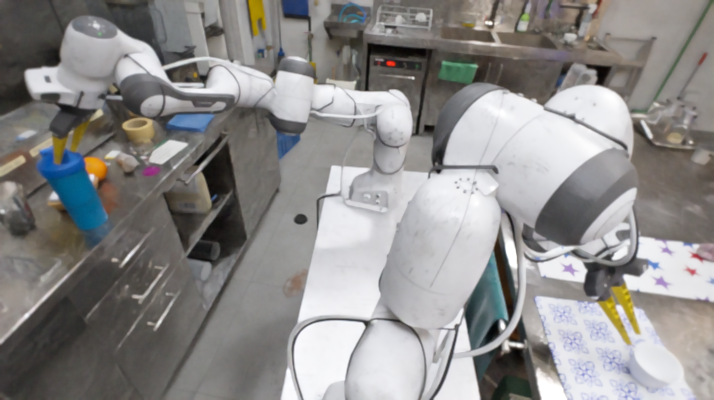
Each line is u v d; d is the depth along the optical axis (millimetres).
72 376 992
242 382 1585
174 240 1386
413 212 379
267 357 1678
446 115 411
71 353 978
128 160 1201
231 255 2008
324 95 1092
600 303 751
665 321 893
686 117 1553
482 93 394
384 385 458
